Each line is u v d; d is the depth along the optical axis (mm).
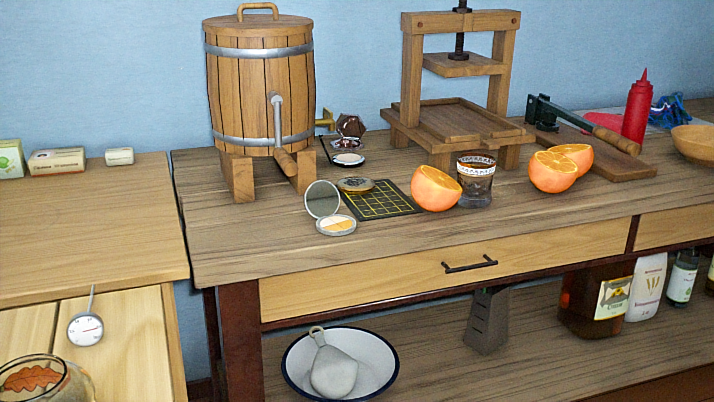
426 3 1602
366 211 1175
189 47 1444
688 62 1986
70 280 939
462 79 1727
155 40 1412
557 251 1315
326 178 1340
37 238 1064
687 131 1519
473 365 1646
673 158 1480
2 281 935
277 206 1198
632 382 1612
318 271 1126
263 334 1838
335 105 1627
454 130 1370
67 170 1341
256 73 1117
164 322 844
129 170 1367
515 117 1792
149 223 1123
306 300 1143
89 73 1392
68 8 1327
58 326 831
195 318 1737
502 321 1695
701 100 2000
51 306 875
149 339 807
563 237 1305
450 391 1552
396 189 1277
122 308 872
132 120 1465
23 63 1339
